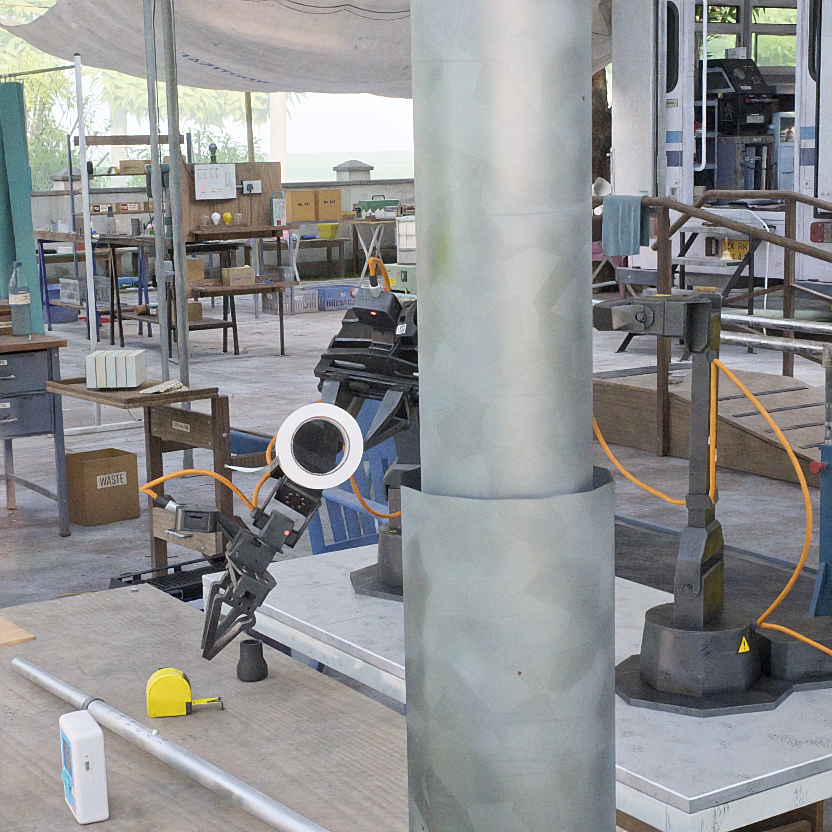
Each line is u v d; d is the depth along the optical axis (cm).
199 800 162.8
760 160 1216.9
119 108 4755.4
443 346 36.9
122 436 842.5
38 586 553.2
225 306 1173.4
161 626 222.8
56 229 1343.7
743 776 160.4
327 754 174.3
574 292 36.8
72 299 1326.0
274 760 172.9
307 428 192.5
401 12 1182.8
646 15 1179.8
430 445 37.8
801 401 753.6
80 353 1199.3
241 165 1119.5
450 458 37.2
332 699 191.6
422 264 37.3
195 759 162.6
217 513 185.1
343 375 187.3
